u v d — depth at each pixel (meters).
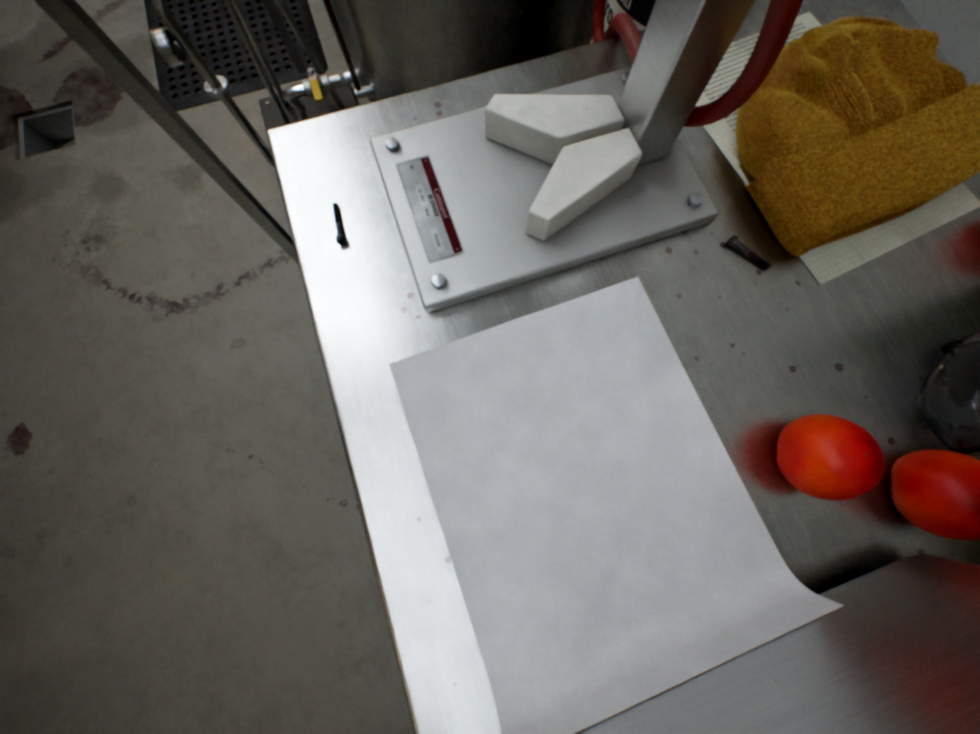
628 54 0.352
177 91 1.398
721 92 0.375
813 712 0.174
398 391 0.300
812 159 0.314
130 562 1.031
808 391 0.305
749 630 0.242
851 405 0.302
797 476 0.263
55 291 1.219
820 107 0.327
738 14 0.228
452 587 0.269
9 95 1.404
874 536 0.279
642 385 0.304
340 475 1.090
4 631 0.990
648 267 0.330
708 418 0.298
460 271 0.312
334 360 0.308
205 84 0.915
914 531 0.280
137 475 1.085
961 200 0.348
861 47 0.332
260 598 1.013
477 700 0.253
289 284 1.231
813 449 0.254
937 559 0.247
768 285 0.327
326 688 0.965
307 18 1.492
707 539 0.277
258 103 1.404
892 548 0.277
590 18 0.989
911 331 0.318
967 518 0.241
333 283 0.324
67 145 1.495
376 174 0.351
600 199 0.326
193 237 1.269
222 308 1.209
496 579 0.270
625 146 0.306
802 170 0.312
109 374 1.155
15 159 1.338
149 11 1.495
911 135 0.321
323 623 1.000
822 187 0.309
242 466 1.094
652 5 0.459
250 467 1.093
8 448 1.101
